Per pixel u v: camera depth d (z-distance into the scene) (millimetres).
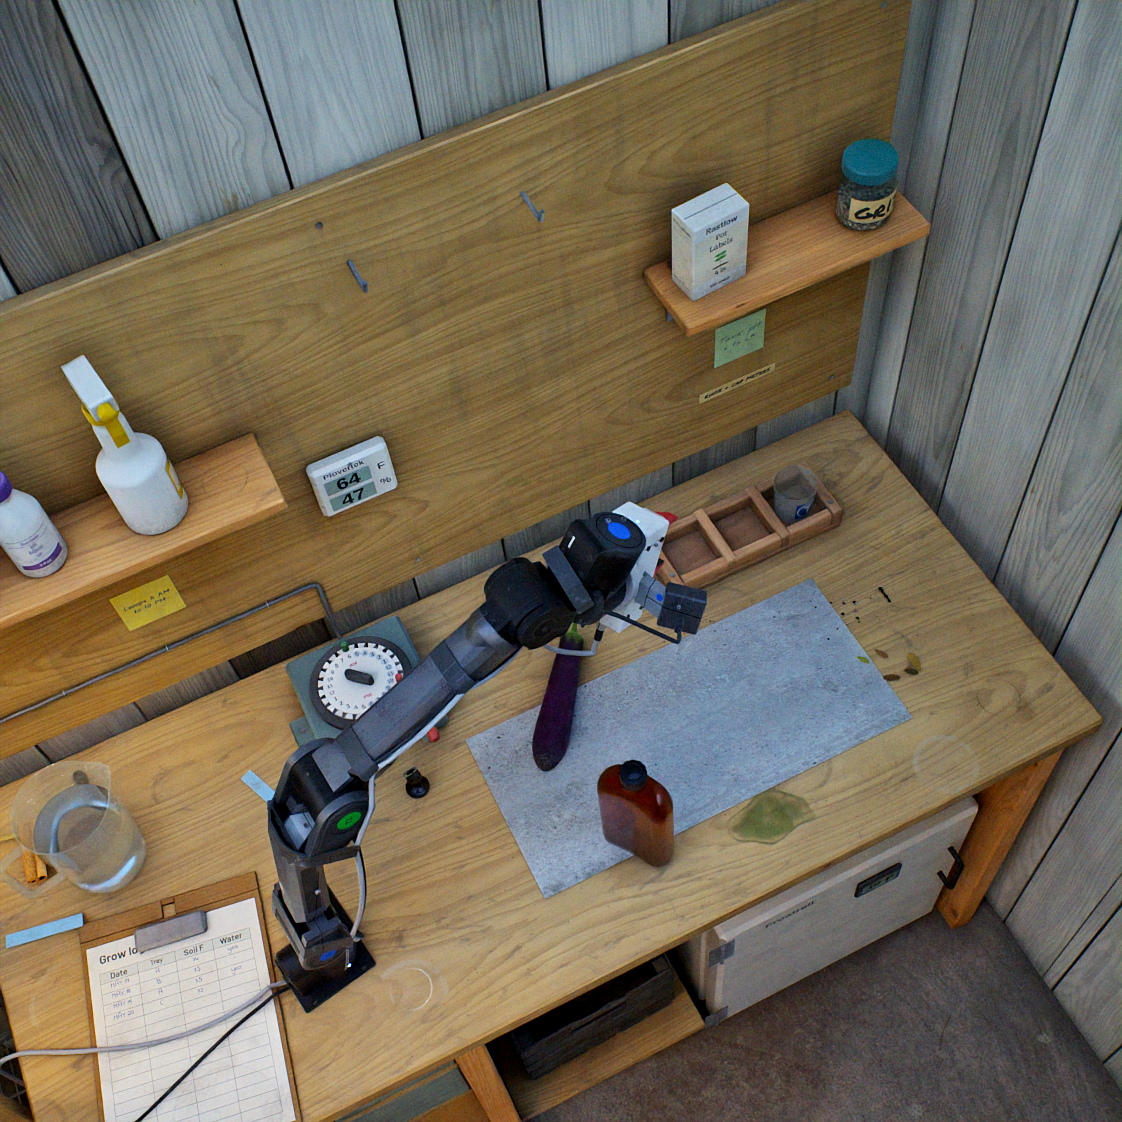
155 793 1809
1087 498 1663
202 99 1217
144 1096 1590
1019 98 1465
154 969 1672
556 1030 2325
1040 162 1477
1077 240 1475
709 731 1783
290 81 1242
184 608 1725
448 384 1623
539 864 1704
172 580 1674
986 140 1550
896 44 1521
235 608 1772
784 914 2044
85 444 1442
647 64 1388
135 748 1849
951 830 2101
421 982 1638
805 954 2297
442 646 1313
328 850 1357
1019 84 1455
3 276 1265
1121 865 1976
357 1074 1586
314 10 1199
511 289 1548
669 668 1839
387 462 1648
